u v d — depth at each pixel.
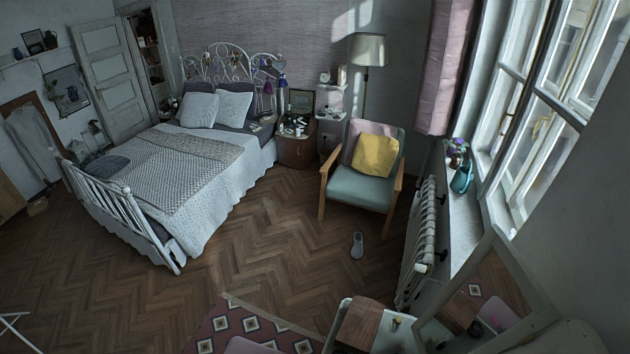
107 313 1.525
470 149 1.508
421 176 2.575
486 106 1.325
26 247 1.948
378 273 1.853
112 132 3.509
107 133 3.638
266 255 2.027
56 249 1.968
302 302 1.691
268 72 2.701
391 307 1.619
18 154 2.335
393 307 1.617
